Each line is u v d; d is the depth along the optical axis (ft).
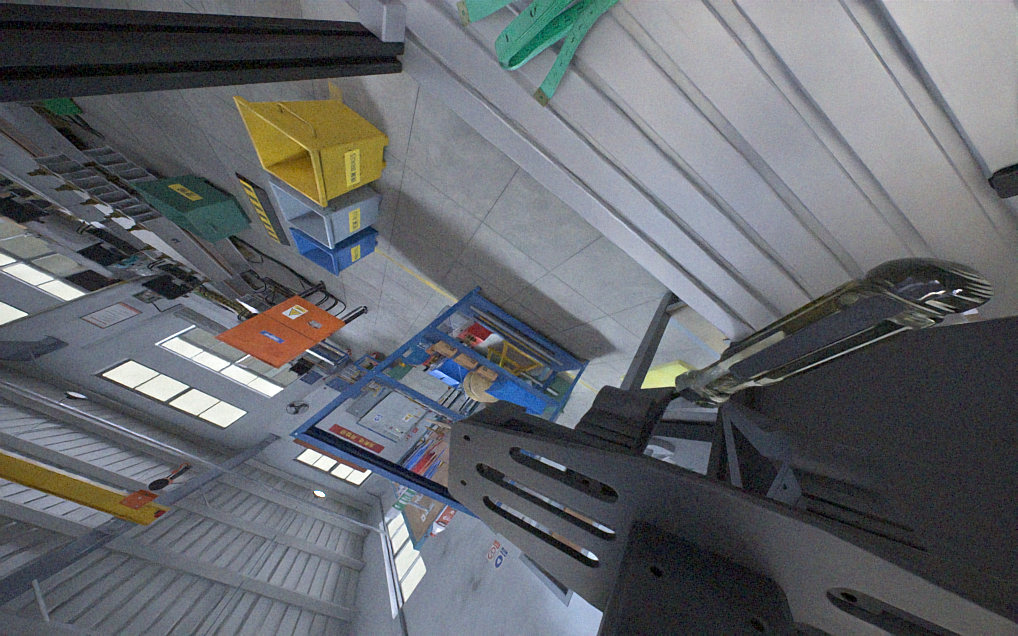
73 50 0.477
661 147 0.859
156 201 8.042
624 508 0.223
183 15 0.580
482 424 0.295
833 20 0.542
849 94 0.607
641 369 3.409
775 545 0.175
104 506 12.597
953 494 0.637
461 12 0.762
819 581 0.167
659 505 0.208
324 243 5.426
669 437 2.697
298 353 10.886
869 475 0.246
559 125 0.895
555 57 0.761
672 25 0.631
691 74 0.681
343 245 5.959
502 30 0.760
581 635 8.249
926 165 0.645
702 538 0.197
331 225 4.903
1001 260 0.725
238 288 18.091
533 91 0.871
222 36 0.604
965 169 0.648
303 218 5.398
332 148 3.562
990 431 0.673
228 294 18.186
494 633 10.044
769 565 0.179
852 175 0.735
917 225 0.736
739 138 0.767
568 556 0.263
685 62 0.669
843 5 0.526
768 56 0.632
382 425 31.530
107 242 15.499
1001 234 0.689
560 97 0.832
